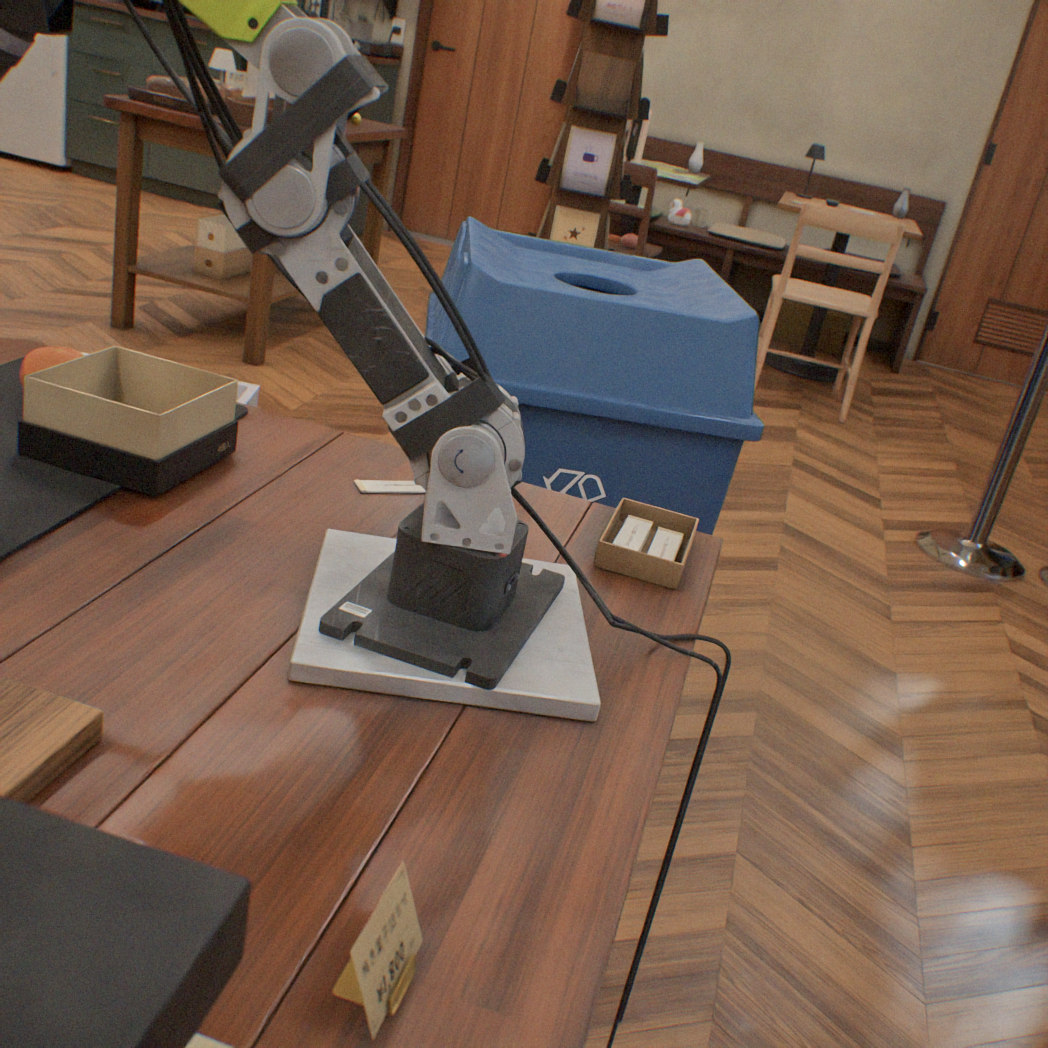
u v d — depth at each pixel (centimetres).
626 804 67.1
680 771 204.6
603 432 167.4
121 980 31.5
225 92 362.2
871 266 422.6
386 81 587.7
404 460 111.0
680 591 95.6
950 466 417.9
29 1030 29.5
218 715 67.4
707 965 161.6
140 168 361.2
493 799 65.1
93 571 80.0
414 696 72.9
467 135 615.3
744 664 246.5
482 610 76.9
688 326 163.1
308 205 66.0
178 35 69.0
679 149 573.6
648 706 77.7
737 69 557.3
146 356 102.4
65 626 73.0
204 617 77.3
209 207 596.7
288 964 51.4
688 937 166.0
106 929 33.0
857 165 558.0
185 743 64.4
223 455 101.5
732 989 158.3
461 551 75.5
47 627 72.5
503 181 618.8
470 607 76.8
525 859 60.9
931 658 266.9
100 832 36.6
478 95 606.4
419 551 76.5
